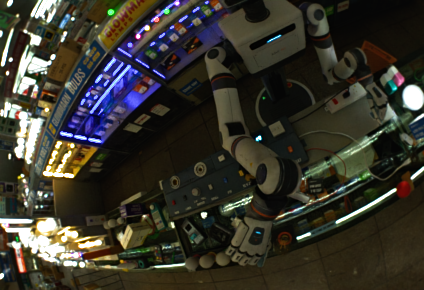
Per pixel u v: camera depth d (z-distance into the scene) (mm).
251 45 513
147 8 800
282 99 1329
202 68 1471
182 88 1637
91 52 963
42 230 791
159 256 863
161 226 860
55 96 1269
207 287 1680
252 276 1468
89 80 1111
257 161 315
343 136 515
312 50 1445
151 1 771
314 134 574
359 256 1003
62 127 1399
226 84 568
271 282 1363
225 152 685
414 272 600
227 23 525
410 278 606
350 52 363
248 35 477
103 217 1156
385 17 915
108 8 844
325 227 519
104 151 2203
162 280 2013
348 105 511
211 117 1958
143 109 1745
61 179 2332
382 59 1025
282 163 263
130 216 934
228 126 545
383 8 845
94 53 971
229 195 653
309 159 574
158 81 1456
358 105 489
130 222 1007
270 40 500
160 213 881
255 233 316
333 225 505
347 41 1234
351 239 1083
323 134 556
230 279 1572
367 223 1032
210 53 583
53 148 1593
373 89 362
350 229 1108
